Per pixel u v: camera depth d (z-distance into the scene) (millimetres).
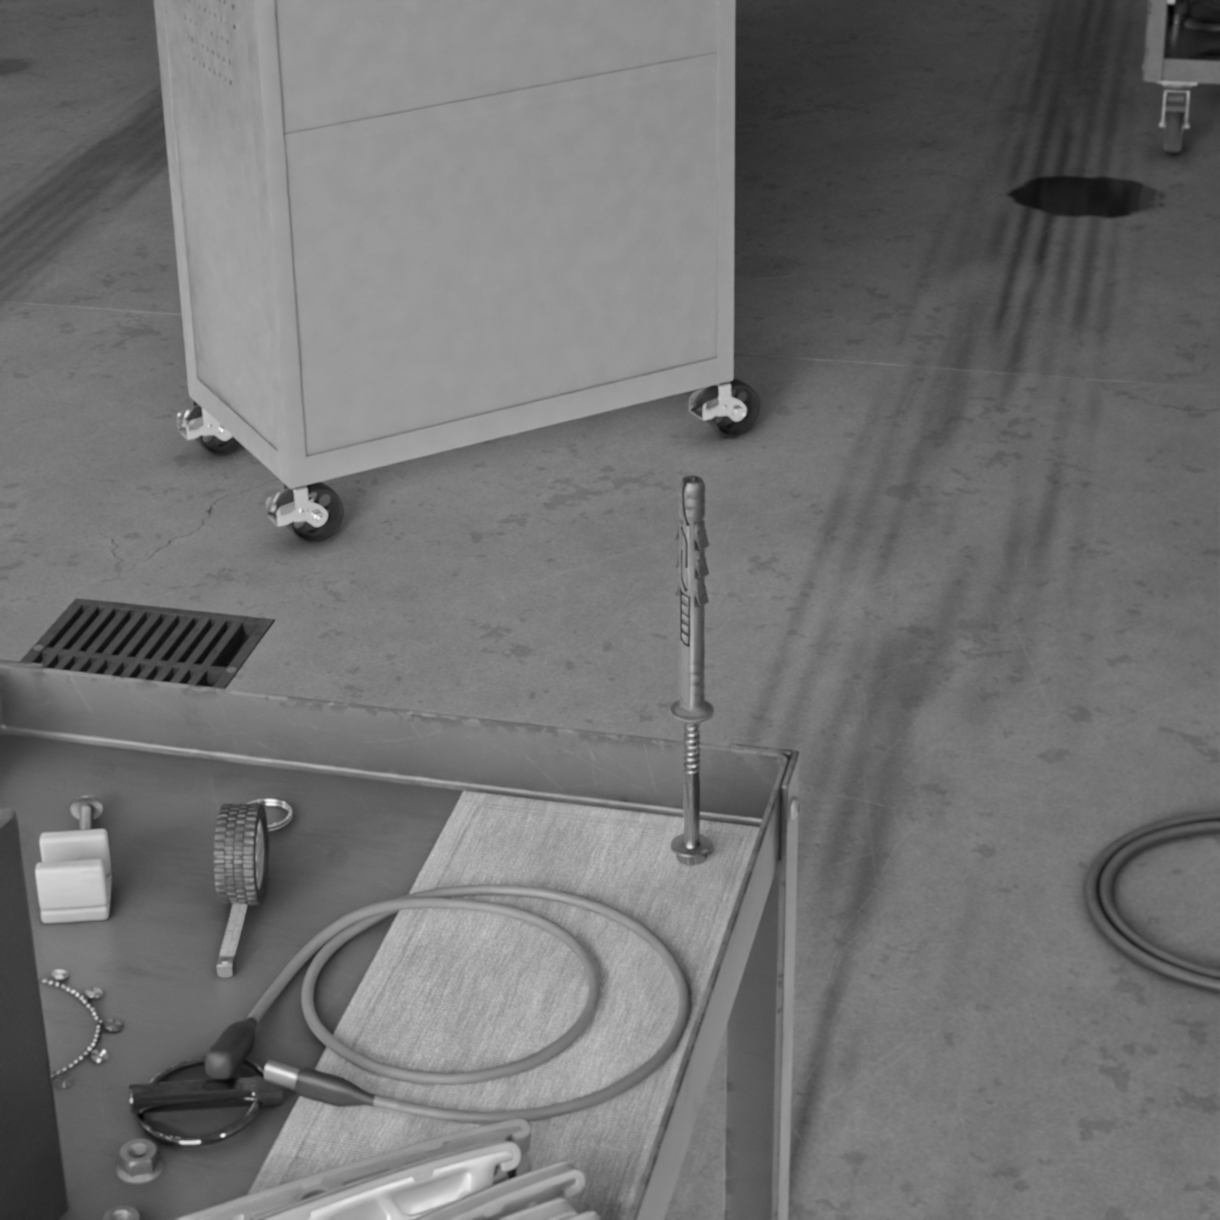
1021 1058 2193
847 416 3411
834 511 3159
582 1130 933
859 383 3507
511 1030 989
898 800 2568
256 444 3181
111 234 4208
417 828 1124
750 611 2939
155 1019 1010
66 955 1052
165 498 3291
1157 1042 2201
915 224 4059
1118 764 2605
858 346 3624
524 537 3139
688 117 3161
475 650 2891
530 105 3057
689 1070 917
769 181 4280
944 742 2662
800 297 3803
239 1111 957
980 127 4484
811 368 3562
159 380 3643
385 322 3083
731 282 3275
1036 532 3079
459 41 2987
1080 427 3342
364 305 3062
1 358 3748
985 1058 2195
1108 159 4297
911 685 2770
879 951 2342
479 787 1149
